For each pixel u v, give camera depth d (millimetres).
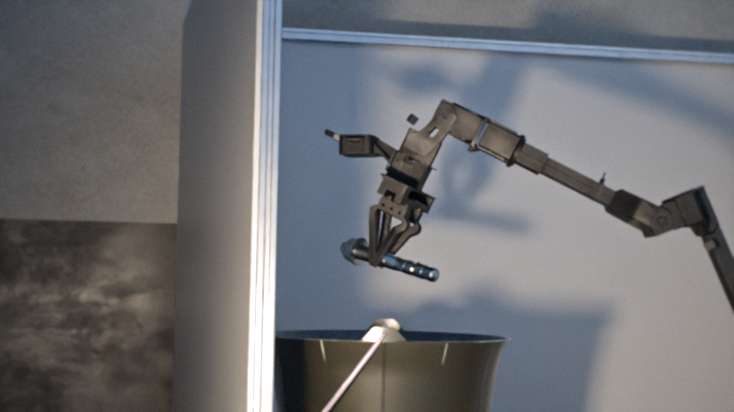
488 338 1790
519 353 2559
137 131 2604
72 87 2581
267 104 1380
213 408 1693
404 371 1579
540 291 2574
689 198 1663
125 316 2582
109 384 2569
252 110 1395
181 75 2444
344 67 2515
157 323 2595
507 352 2554
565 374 2576
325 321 2484
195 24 2164
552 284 2580
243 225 1441
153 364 2589
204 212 1902
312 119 2497
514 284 2564
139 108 2607
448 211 2544
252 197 1372
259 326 1366
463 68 2564
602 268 2603
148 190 2603
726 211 2663
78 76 2584
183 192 2307
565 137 2600
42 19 2574
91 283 2571
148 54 2616
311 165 2493
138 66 2610
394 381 1579
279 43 1385
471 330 2542
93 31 2595
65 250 2563
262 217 1372
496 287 2556
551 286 2579
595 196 1697
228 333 1552
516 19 2788
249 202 1396
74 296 2562
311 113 2497
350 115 2513
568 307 2584
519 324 2562
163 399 2590
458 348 1596
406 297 2518
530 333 2566
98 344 2568
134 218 2595
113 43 2602
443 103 1708
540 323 2571
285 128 2486
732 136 2674
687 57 2641
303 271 2480
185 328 2173
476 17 2769
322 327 2482
